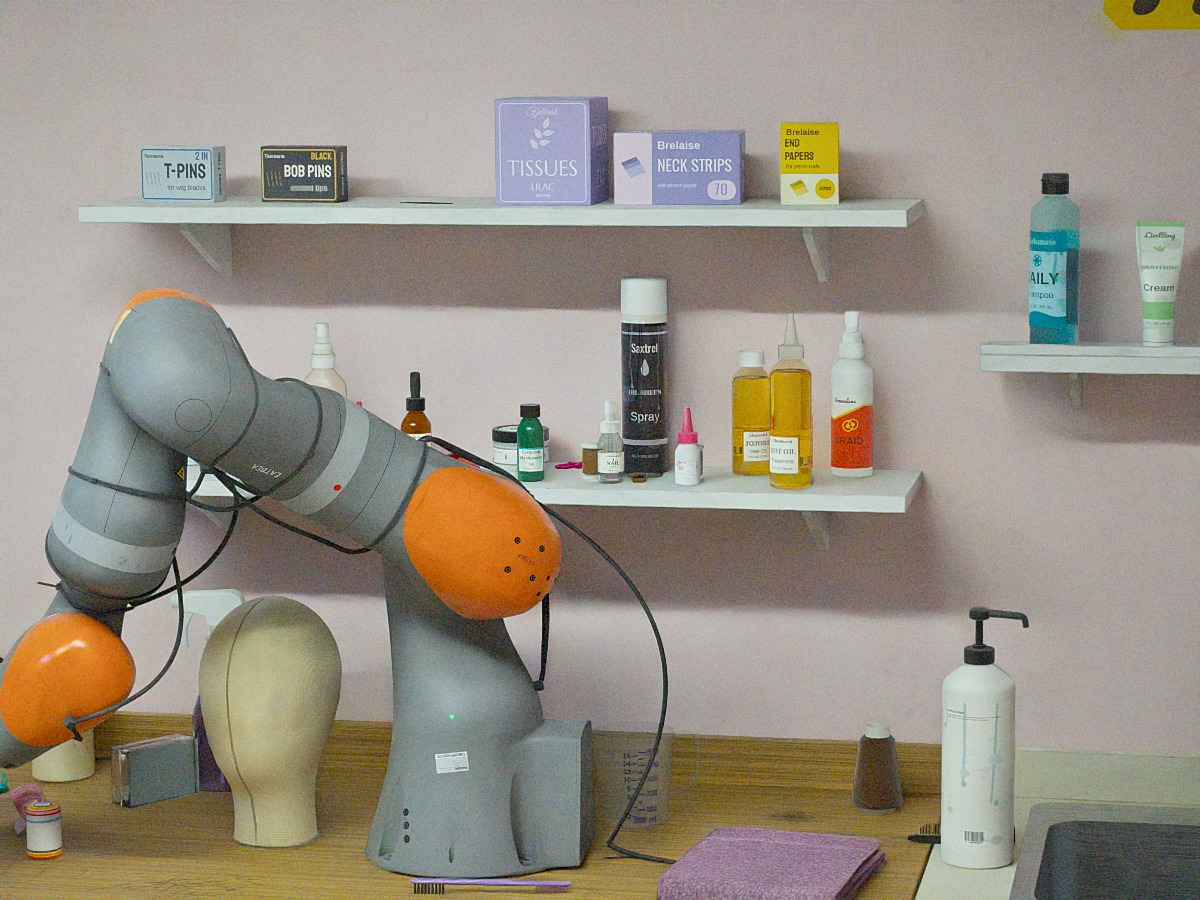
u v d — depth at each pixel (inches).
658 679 147.61
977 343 142.08
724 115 142.96
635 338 142.06
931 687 144.90
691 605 146.73
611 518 146.92
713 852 130.43
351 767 150.68
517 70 144.68
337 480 126.86
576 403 146.45
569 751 132.49
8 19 149.52
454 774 131.49
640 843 136.75
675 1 142.65
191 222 140.84
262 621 134.16
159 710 153.19
